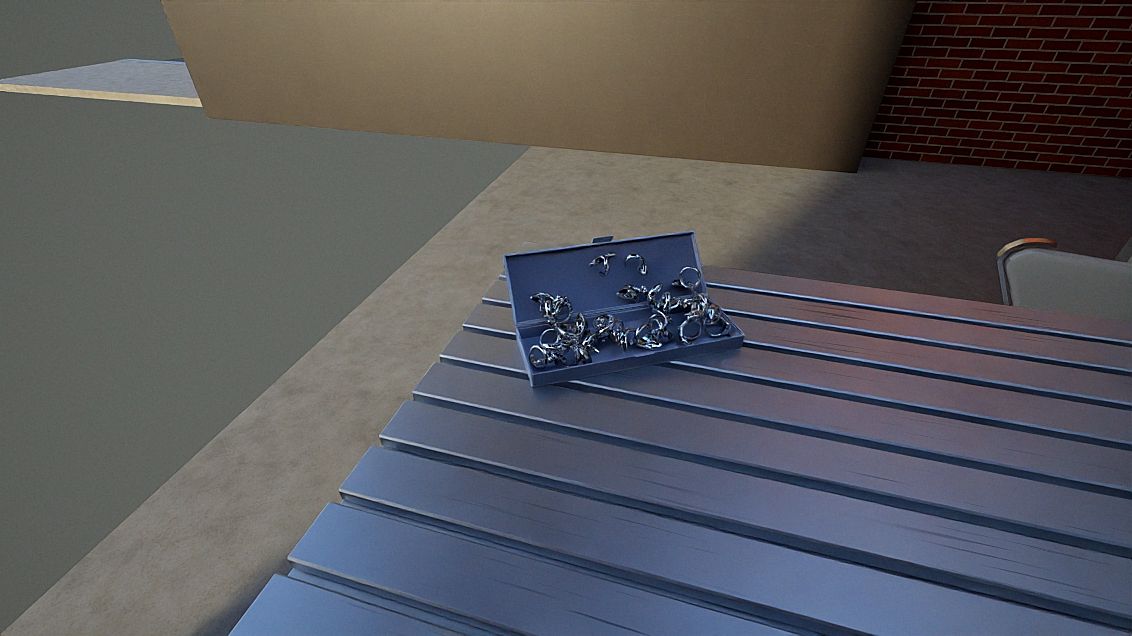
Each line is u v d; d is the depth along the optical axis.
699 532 0.307
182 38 4.241
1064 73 3.147
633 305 0.483
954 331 0.475
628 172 3.451
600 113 3.662
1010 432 0.372
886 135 3.597
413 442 0.364
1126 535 0.305
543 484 0.347
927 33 3.217
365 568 0.288
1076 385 0.414
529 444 0.363
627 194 3.120
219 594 1.138
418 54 3.777
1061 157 3.394
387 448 0.375
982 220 2.806
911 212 2.896
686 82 3.394
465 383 0.416
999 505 0.322
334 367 1.779
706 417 0.385
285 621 0.265
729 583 0.281
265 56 4.128
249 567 1.189
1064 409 0.392
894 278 2.286
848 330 0.481
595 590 0.278
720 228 2.719
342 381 1.719
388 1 3.619
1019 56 3.159
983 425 0.378
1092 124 3.251
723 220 2.804
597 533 0.306
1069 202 3.020
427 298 2.147
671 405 0.403
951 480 0.338
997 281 2.265
